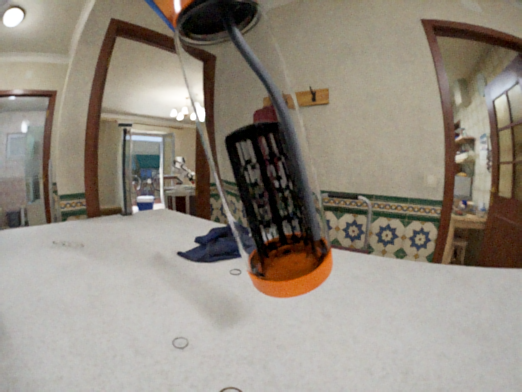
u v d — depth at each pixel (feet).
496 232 3.058
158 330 0.870
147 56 6.620
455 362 0.422
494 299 0.675
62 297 0.868
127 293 1.149
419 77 2.654
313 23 3.652
